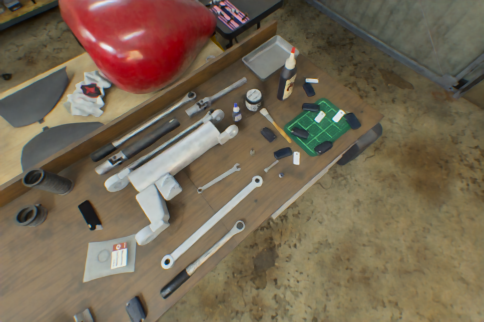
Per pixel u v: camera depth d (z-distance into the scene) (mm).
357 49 2192
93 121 1066
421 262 1455
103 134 848
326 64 2140
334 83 960
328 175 1702
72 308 676
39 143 984
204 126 806
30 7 2315
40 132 1053
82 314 664
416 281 1417
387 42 2110
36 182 704
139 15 848
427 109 1892
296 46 2251
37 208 761
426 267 1444
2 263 735
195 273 693
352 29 2255
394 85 2004
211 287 1444
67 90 1146
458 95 1867
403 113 1888
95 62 888
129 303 660
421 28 1855
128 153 831
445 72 1910
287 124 887
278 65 1011
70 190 814
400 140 1792
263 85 974
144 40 861
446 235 1512
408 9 1847
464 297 1379
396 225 1545
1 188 760
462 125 1820
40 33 2458
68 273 713
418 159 1724
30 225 763
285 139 864
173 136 891
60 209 794
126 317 660
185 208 773
